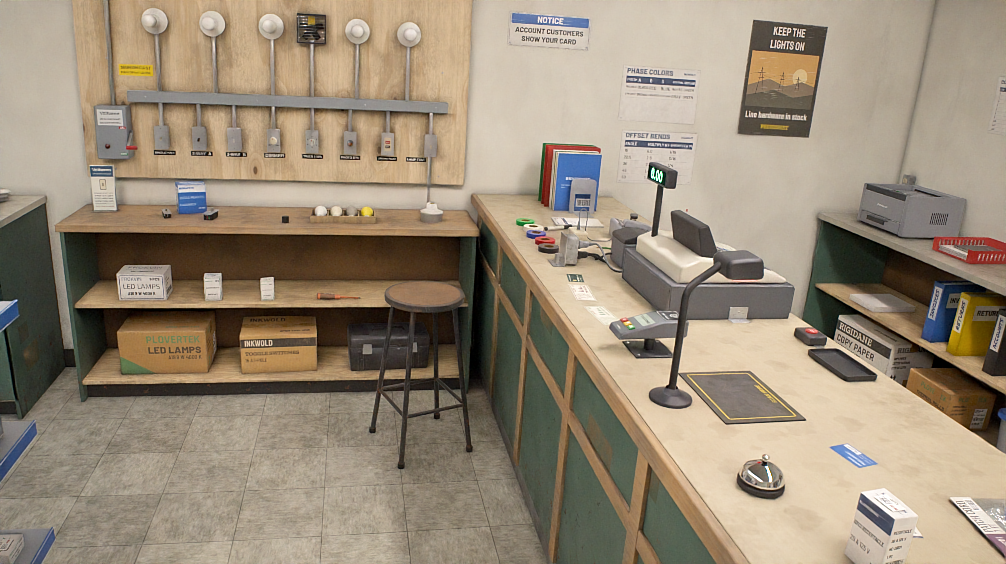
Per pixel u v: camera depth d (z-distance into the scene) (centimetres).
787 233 426.5
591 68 375.1
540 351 261.6
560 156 347.5
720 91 391.7
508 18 359.8
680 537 148.3
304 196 368.5
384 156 365.7
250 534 258.9
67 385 353.5
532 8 360.4
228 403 348.5
